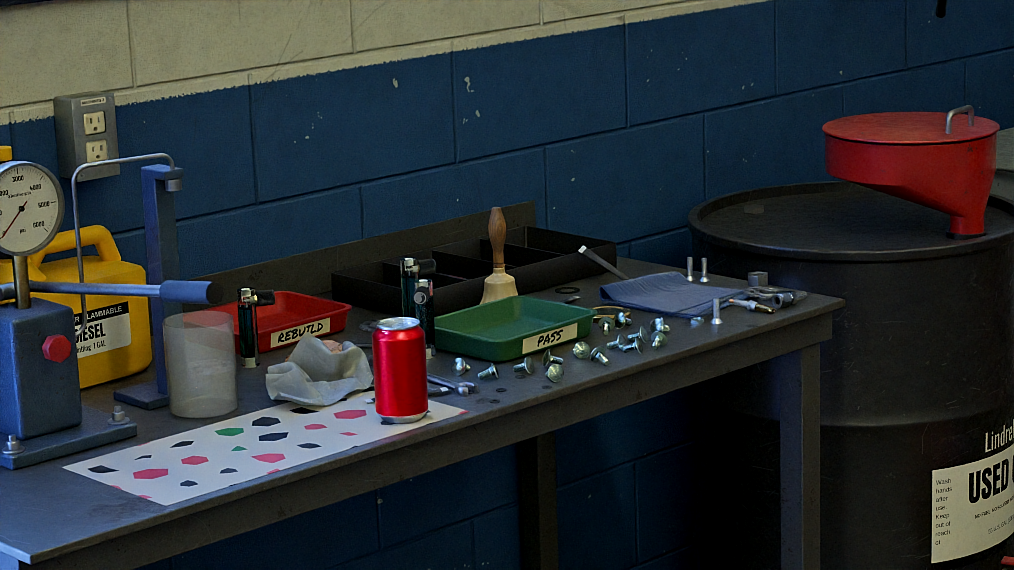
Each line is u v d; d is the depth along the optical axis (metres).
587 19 3.750
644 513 4.046
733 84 4.040
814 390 3.307
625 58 3.830
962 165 3.550
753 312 3.215
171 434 2.737
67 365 2.695
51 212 2.683
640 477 4.023
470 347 3.022
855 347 3.529
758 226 3.768
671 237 3.984
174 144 3.195
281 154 3.335
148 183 2.802
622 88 3.836
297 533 3.470
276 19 3.290
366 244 3.469
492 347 2.990
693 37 3.945
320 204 3.402
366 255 3.473
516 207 3.688
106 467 2.616
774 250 3.536
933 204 3.587
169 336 2.844
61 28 3.035
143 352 3.002
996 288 3.583
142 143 3.157
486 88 3.610
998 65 4.624
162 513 2.454
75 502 2.499
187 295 2.463
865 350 3.528
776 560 3.670
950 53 4.498
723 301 3.258
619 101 3.835
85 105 3.023
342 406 2.825
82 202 3.101
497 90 3.628
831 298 3.278
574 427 3.880
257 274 3.327
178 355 2.859
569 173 3.775
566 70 3.733
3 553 2.421
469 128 3.597
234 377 2.978
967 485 3.622
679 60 3.928
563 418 2.921
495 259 3.236
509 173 3.676
